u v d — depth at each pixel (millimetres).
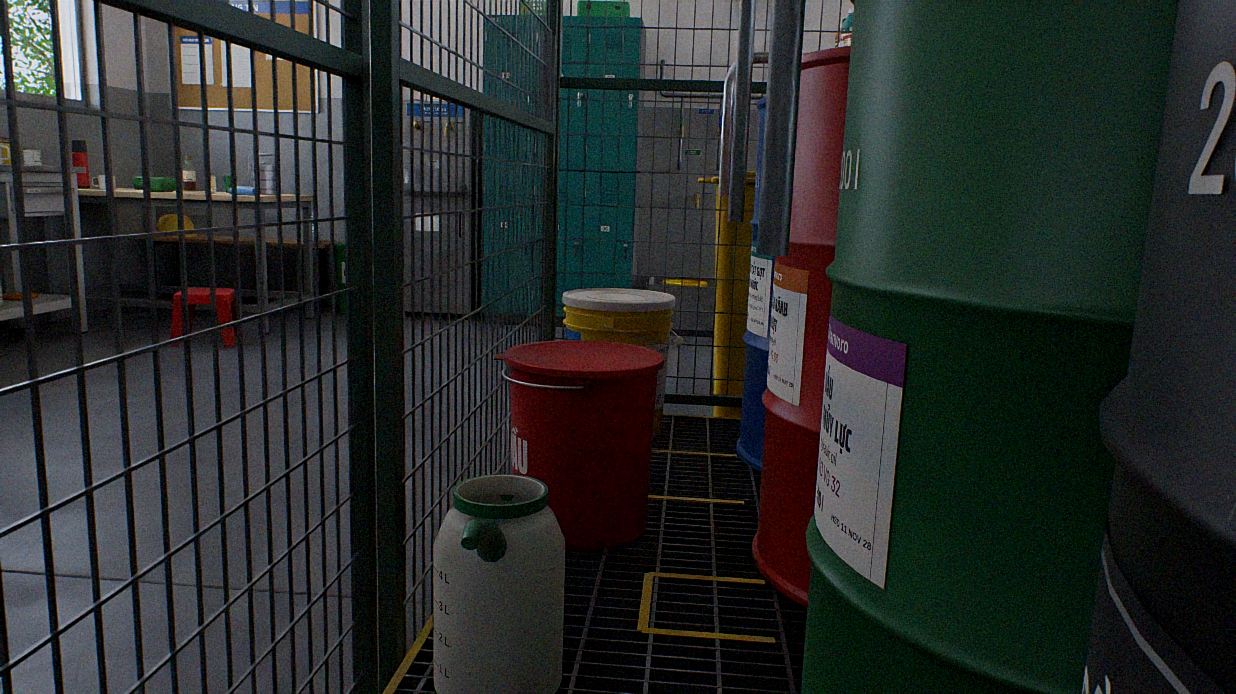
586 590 1487
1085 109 616
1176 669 252
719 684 1211
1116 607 302
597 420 1586
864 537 802
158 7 755
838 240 882
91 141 5252
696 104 5482
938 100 700
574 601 1456
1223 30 250
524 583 1092
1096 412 635
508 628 1094
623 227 5193
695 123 5502
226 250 5911
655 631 1345
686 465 2175
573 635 1356
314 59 1063
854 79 836
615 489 1628
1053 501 659
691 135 5516
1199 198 257
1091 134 616
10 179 4073
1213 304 246
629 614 1415
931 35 704
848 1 11472
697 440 2372
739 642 1333
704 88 2491
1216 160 249
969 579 708
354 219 1252
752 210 2623
